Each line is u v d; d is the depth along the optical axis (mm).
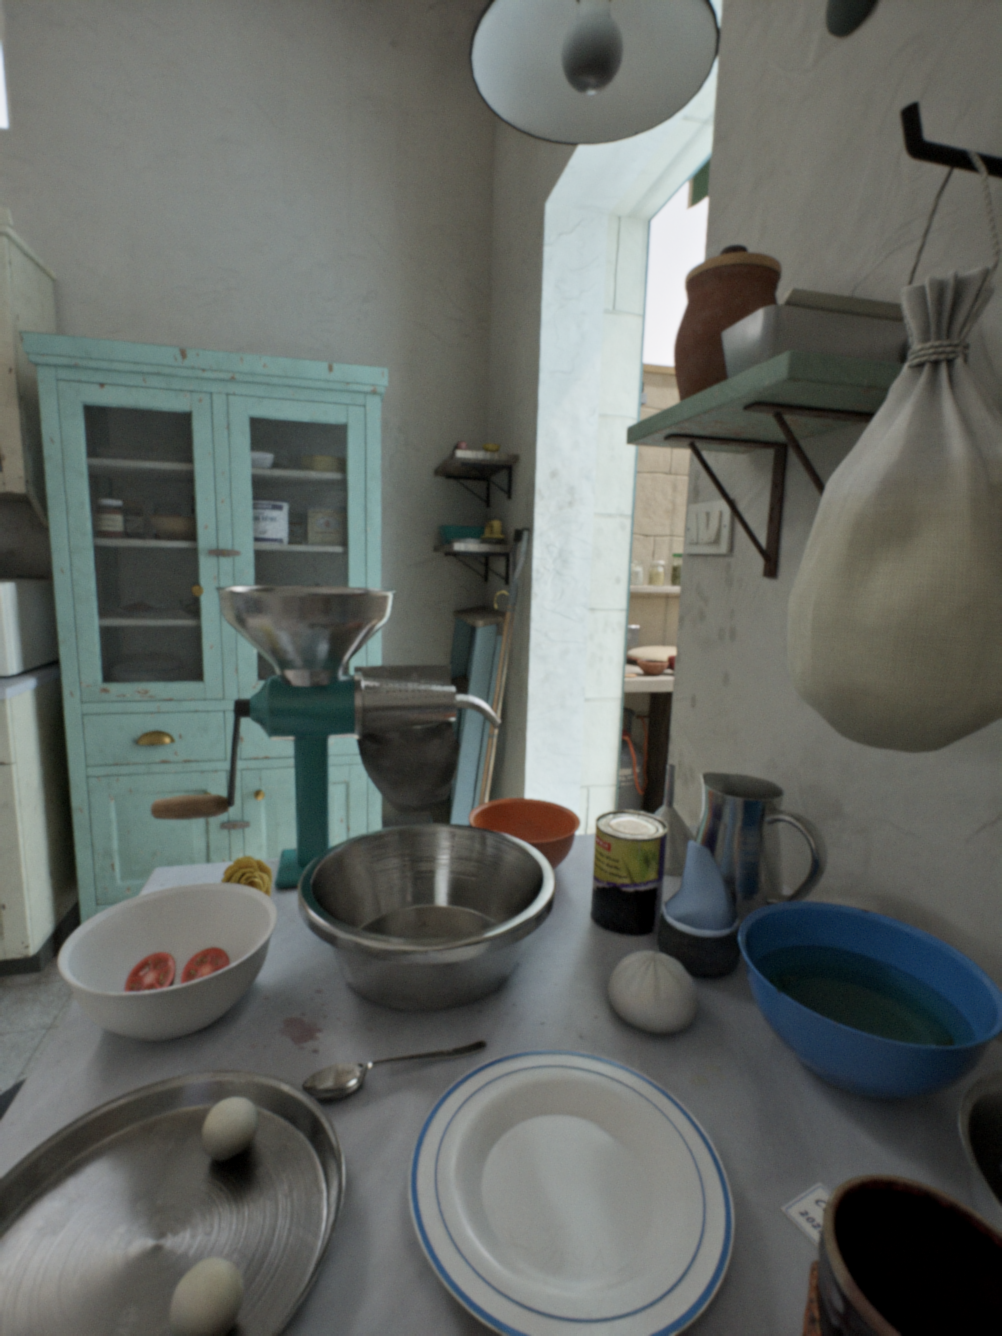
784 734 810
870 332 591
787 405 613
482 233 2307
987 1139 377
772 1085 474
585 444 1847
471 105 2233
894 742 433
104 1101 444
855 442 694
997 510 384
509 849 680
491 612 2225
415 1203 360
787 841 807
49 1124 425
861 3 666
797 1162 412
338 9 2094
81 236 2024
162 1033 477
